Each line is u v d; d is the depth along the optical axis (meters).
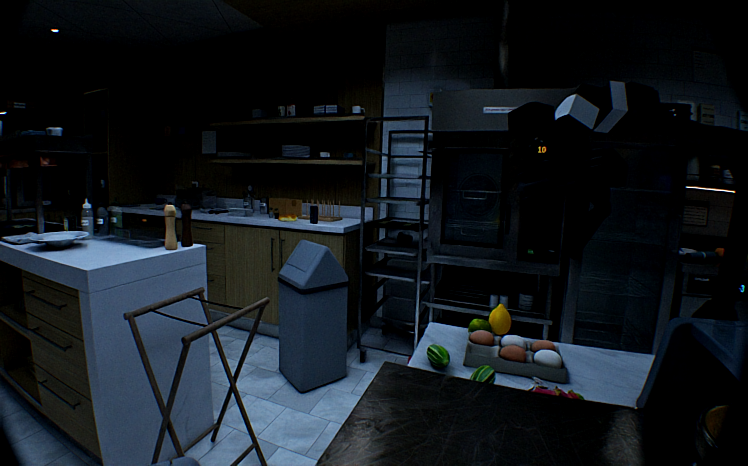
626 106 0.446
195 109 3.858
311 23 3.049
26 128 3.617
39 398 1.655
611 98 0.464
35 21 2.790
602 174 0.398
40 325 1.431
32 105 3.446
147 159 4.049
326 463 0.313
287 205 3.094
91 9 2.790
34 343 1.483
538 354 0.715
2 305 1.816
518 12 2.476
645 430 0.346
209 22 3.267
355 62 3.121
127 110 3.740
